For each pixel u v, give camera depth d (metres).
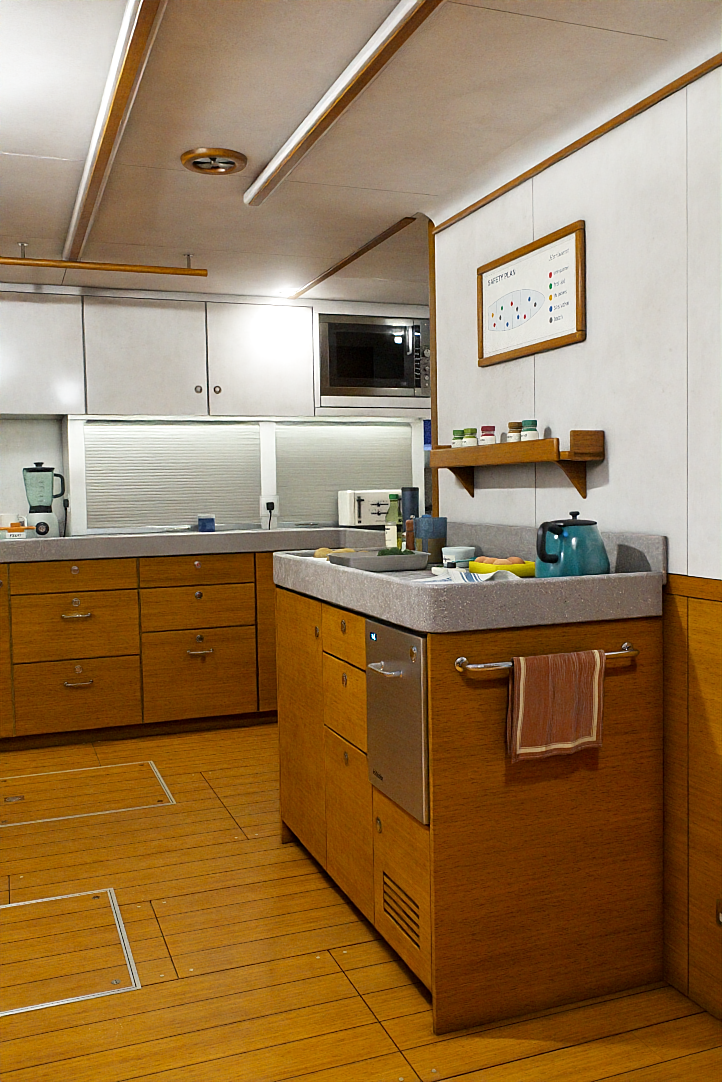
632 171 2.226
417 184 2.905
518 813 2.064
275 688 4.681
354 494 4.741
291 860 2.981
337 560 2.626
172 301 4.404
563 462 2.417
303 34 1.930
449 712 1.995
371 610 2.241
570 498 2.516
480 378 2.960
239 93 2.212
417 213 3.214
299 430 4.854
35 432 4.840
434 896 2.001
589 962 2.144
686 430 2.083
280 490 4.832
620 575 2.116
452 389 3.144
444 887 2.008
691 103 2.031
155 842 3.155
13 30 1.891
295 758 2.936
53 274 4.015
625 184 2.252
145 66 2.062
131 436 4.562
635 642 2.152
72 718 4.349
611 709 2.137
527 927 2.083
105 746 4.353
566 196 2.484
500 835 2.050
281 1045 1.993
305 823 2.861
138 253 3.687
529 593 2.033
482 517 2.980
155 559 4.450
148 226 3.312
